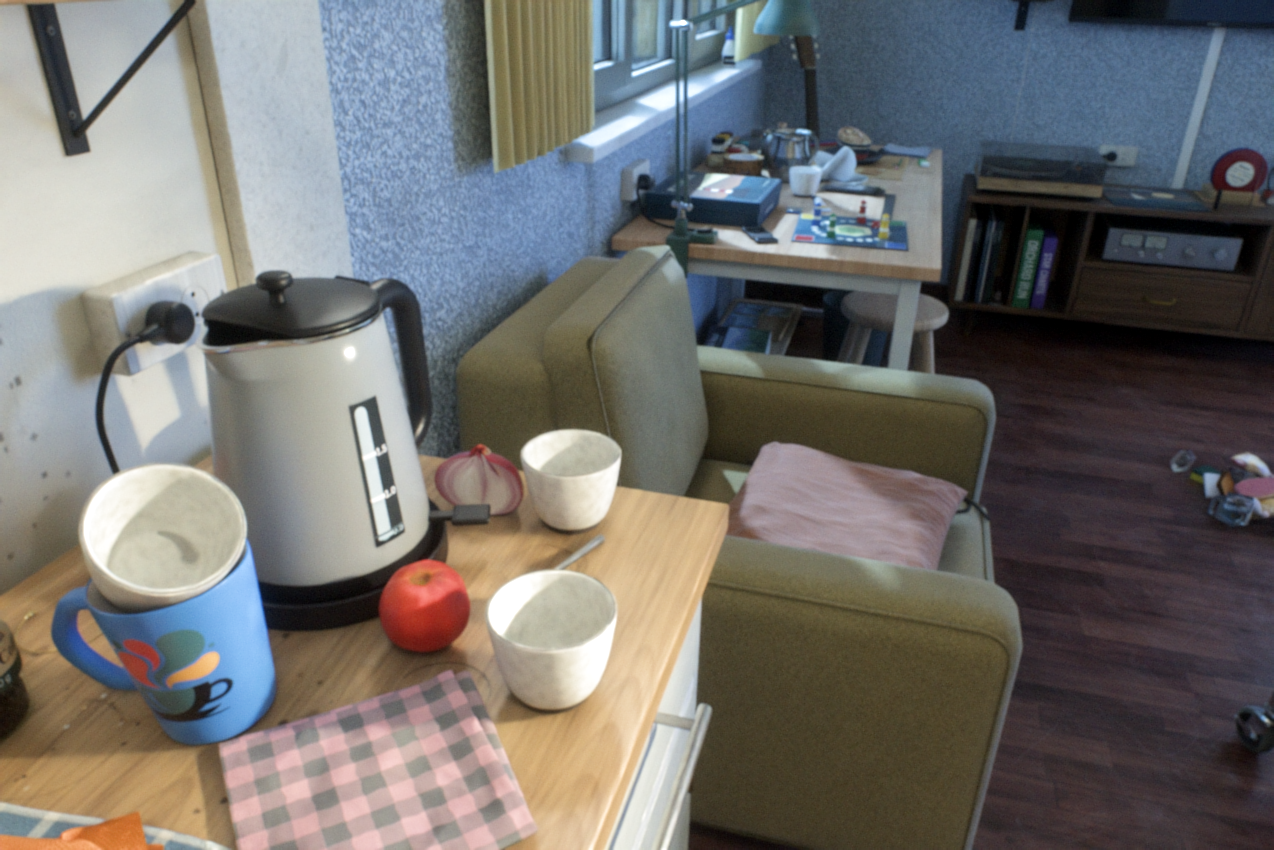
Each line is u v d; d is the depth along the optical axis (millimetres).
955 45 3608
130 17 764
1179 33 3397
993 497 2545
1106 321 3451
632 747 580
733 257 1985
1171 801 1628
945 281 4006
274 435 622
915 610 1139
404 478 690
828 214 2261
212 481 549
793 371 1780
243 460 631
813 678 1190
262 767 551
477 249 1447
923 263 1909
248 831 510
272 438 622
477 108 1380
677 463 1517
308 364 611
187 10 654
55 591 704
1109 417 3014
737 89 3273
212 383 626
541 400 1283
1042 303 3522
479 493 803
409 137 1208
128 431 823
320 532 651
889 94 3746
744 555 1222
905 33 3636
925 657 1135
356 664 640
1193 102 3478
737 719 1259
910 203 2383
